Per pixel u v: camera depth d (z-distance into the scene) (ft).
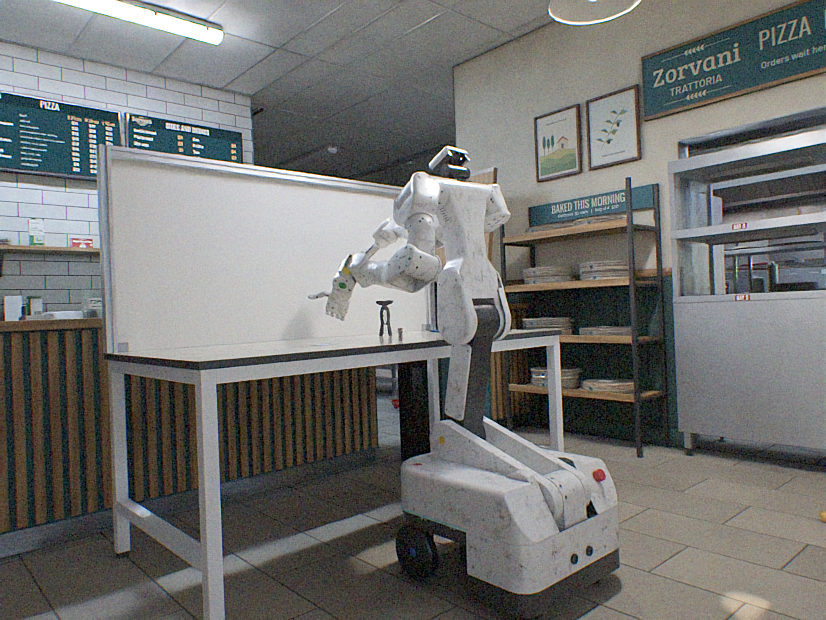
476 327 6.601
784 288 16.106
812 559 6.736
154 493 8.815
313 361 6.355
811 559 6.737
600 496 6.295
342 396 11.105
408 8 13.167
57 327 7.988
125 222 7.874
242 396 9.769
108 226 7.639
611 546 6.270
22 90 14.139
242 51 14.981
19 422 7.740
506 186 15.178
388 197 10.918
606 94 12.958
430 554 6.374
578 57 13.548
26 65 14.209
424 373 11.601
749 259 17.299
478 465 6.470
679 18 11.842
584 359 13.614
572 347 13.841
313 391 10.706
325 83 17.279
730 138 24.981
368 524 8.399
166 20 12.793
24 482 7.756
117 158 7.806
